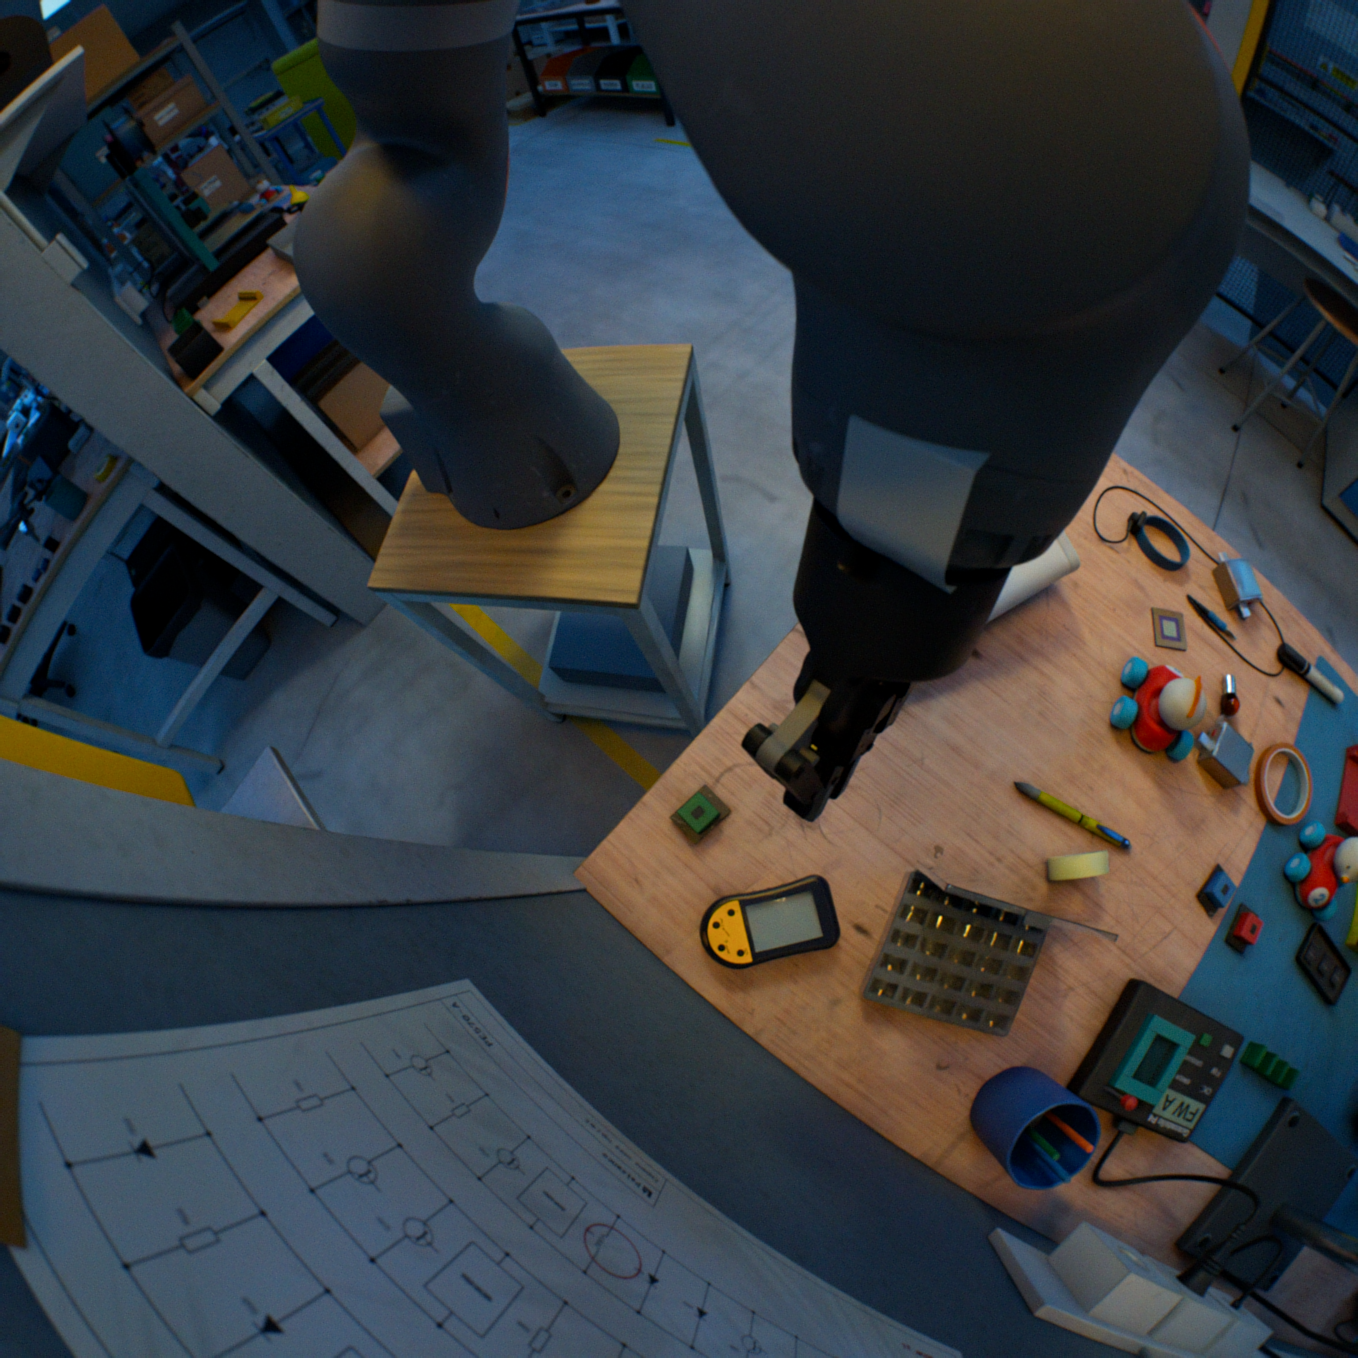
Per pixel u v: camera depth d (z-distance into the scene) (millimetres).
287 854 188
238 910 142
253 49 3385
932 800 477
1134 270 60
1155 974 382
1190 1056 321
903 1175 318
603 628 1168
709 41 62
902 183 66
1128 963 392
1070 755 466
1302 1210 183
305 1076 108
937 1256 208
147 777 159
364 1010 152
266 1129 83
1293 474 1273
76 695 1789
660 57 73
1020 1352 121
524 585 658
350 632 1578
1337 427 1173
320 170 2630
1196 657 469
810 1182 238
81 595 2016
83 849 97
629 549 652
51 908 77
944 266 76
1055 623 508
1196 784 430
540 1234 110
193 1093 76
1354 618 1083
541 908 375
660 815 510
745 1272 136
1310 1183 208
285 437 1977
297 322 942
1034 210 59
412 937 219
